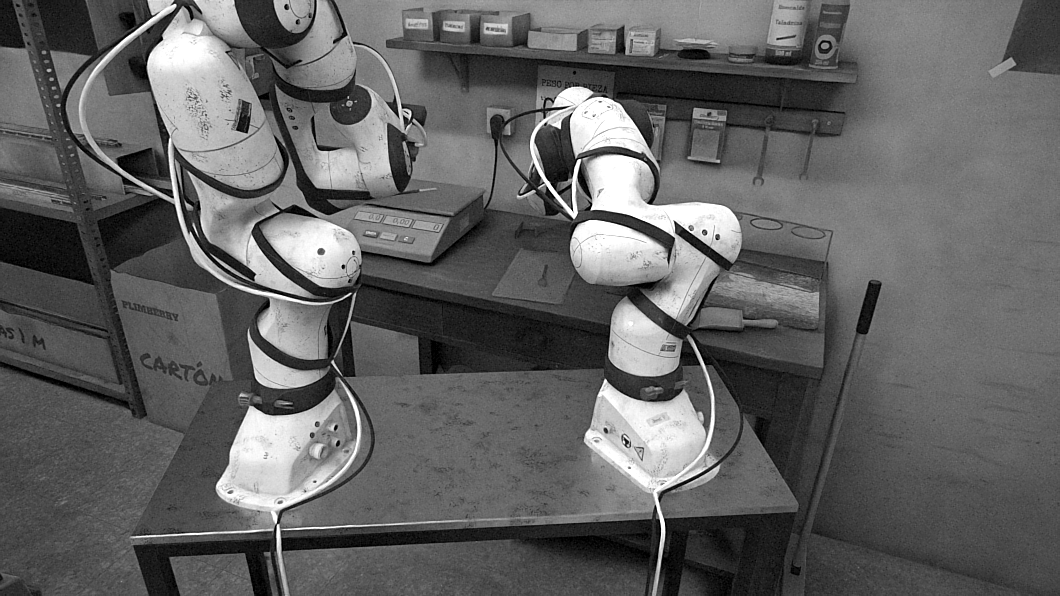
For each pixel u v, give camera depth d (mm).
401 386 1270
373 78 2064
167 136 2462
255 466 991
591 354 1546
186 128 780
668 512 1002
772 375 1399
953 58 1497
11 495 2230
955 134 1554
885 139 1612
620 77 1785
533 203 1630
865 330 1597
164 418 2525
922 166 1605
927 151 1588
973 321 1702
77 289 2961
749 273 1697
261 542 968
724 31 1648
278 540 942
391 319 1732
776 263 1760
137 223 2742
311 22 801
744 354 1375
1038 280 1611
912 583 1971
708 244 976
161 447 2450
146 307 2297
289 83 949
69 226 2915
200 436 1134
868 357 1839
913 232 1671
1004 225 1591
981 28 1457
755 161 1743
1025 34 1432
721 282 1649
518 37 1731
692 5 1651
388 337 2477
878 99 1583
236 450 1005
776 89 1656
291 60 909
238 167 821
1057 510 1815
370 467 1074
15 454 2406
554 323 1518
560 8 1772
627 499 1019
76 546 2048
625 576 1979
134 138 2551
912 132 1585
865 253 1733
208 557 2018
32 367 2736
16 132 2550
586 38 1737
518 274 1675
